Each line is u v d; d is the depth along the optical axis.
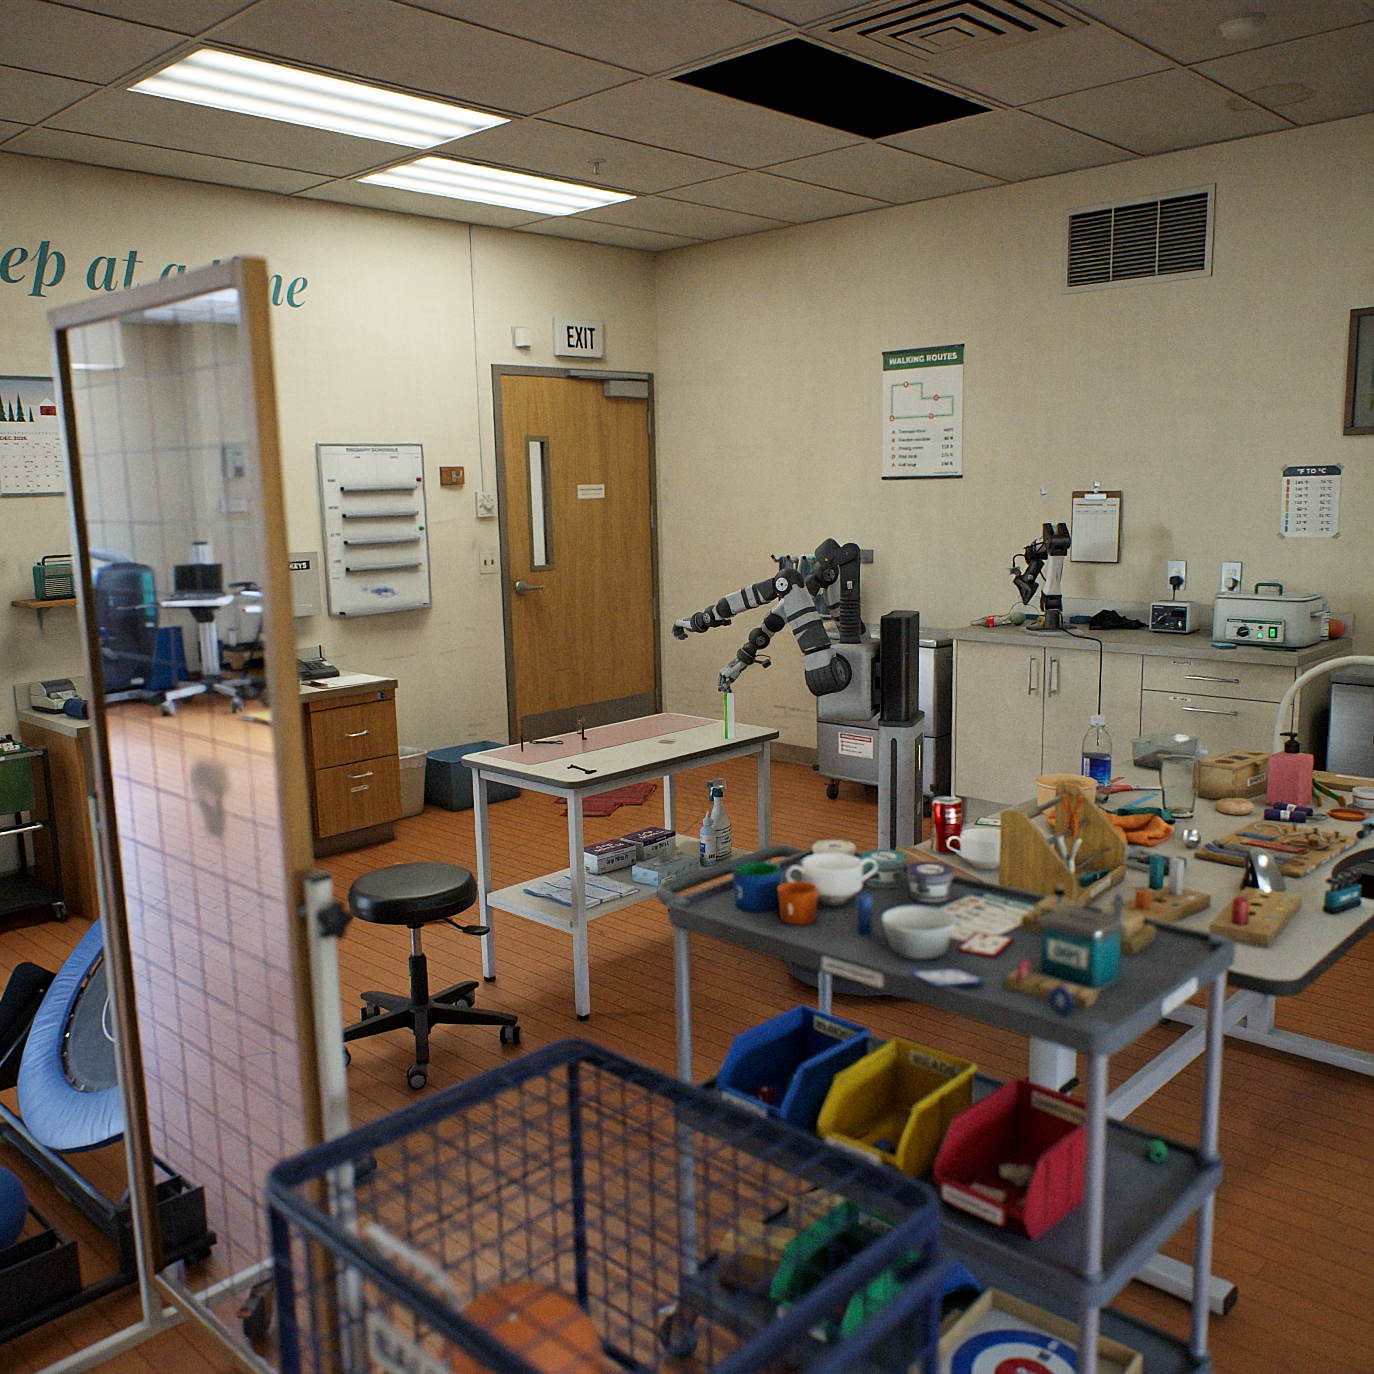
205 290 1.583
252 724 1.678
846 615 3.861
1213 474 5.269
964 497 6.092
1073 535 5.717
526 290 6.615
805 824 5.818
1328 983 3.907
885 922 1.931
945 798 2.832
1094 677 5.140
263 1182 1.854
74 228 4.985
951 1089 2.034
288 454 5.740
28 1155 2.998
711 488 7.205
